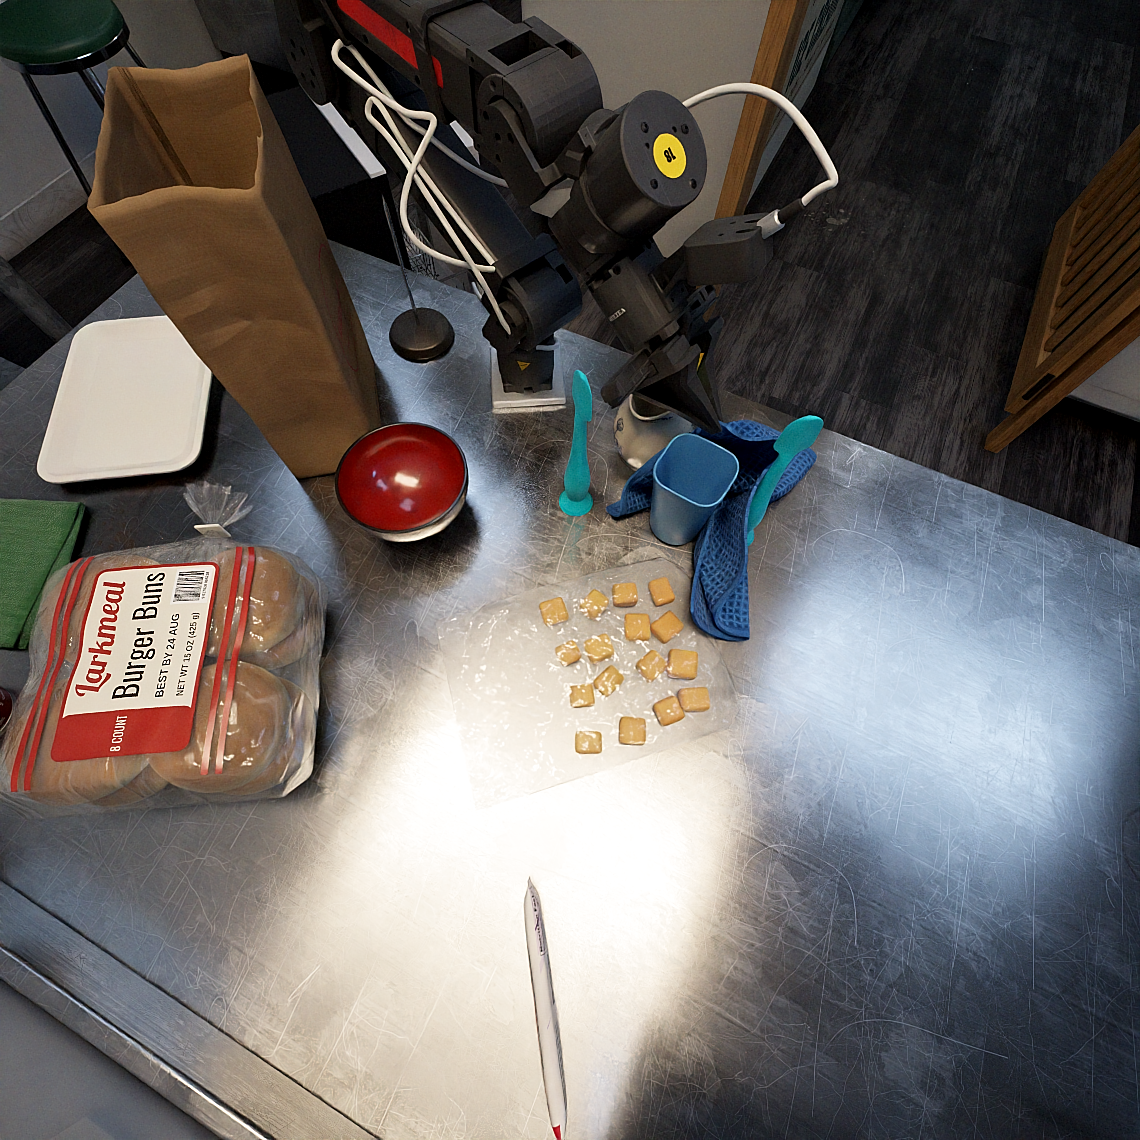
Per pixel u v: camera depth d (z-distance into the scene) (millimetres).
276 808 452
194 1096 333
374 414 570
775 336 1881
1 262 904
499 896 430
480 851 442
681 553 549
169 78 382
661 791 462
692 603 480
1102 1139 379
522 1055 391
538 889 432
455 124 1384
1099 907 434
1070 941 424
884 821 456
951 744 481
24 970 357
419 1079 385
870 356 1852
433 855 440
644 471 526
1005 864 444
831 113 2403
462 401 620
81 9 1464
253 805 452
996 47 2640
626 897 431
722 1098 384
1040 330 1616
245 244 362
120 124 379
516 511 565
